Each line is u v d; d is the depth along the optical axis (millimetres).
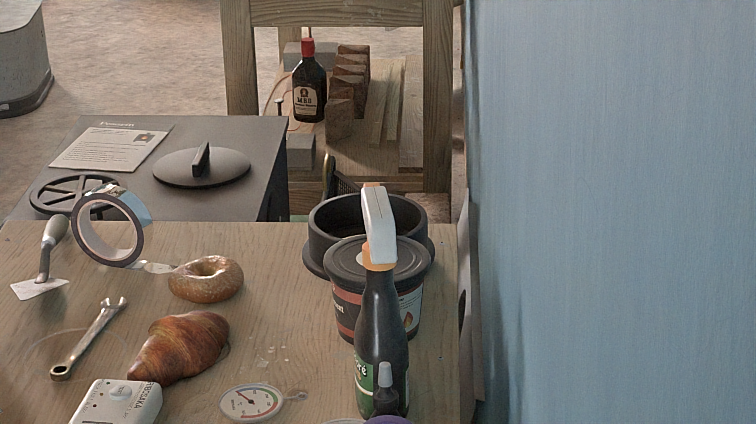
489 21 1786
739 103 265
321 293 1477
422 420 1243
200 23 5156
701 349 302
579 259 575
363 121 3409
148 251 1582
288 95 3601
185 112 4242
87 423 1196
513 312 1115
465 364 1989
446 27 2860
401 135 3266
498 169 1449
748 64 257
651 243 376
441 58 2893
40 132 4100
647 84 386
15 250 1590
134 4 5422
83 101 4354
